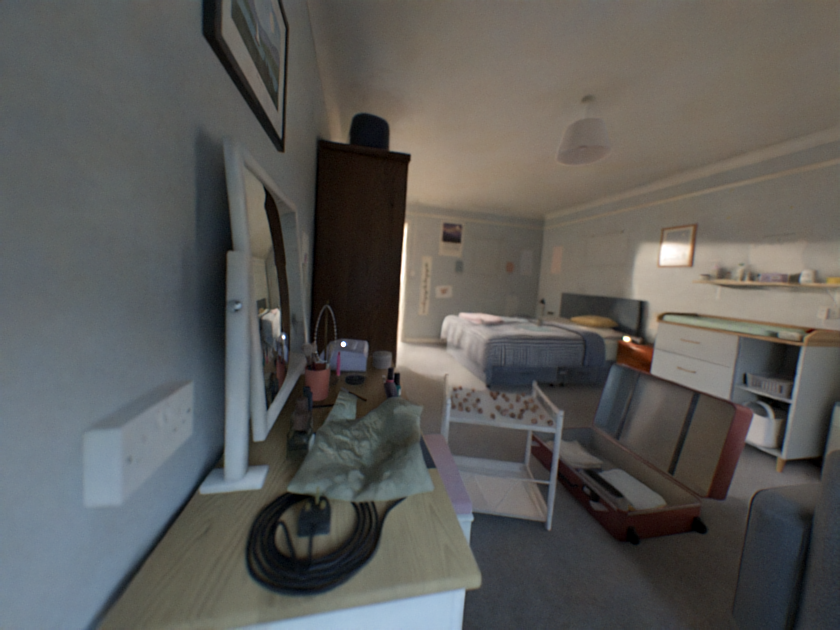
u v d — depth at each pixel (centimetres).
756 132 223.1
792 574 78.8
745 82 172.3
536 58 164.8
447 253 505.9
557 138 252.7
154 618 32.4
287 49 94.6
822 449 201.8
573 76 176.9
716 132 226.8
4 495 24.0
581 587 113.0
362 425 71.2
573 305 446.1
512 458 192.9
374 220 189.5
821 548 74.1
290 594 35.4
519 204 472.9
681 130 227.4
